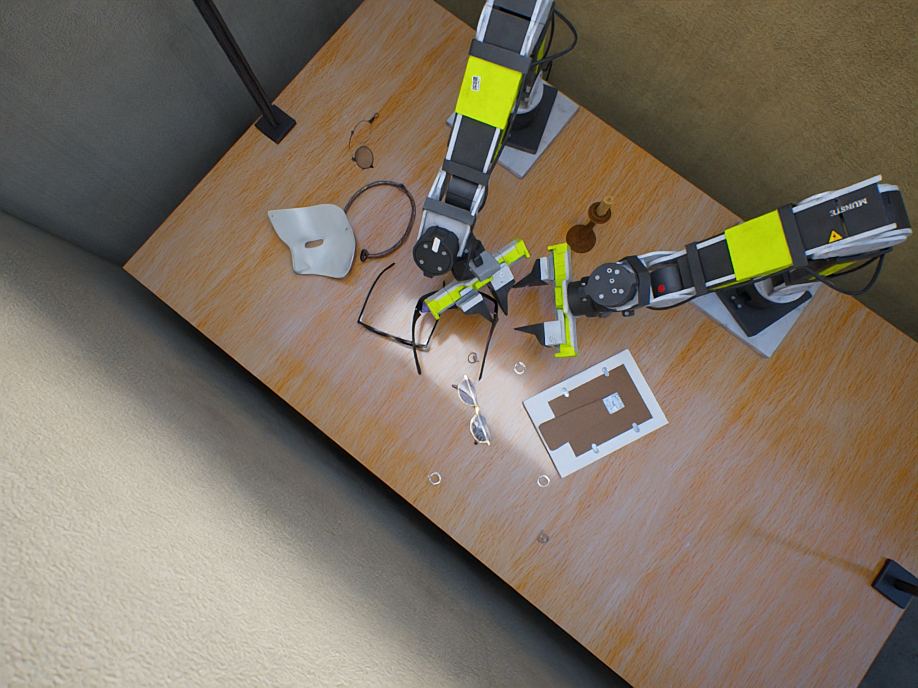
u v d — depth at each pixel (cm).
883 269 111.3
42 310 71.6
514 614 110.8
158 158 127.2
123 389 67.4
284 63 141.4
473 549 97.2
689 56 100.1
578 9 108.4
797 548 97.3
